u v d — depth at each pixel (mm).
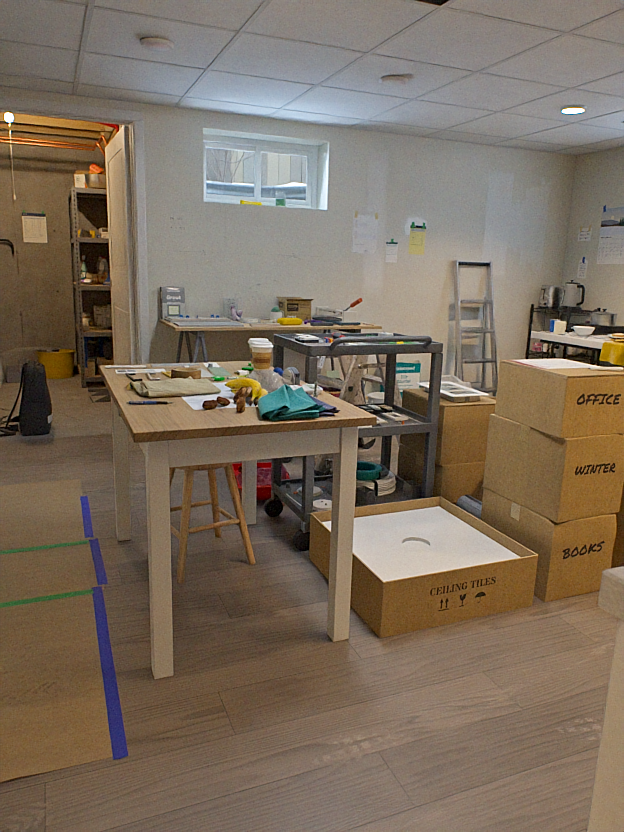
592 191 5211
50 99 3831
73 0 2461
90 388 5835
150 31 2768
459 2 2373
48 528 2860
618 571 580
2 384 6073
